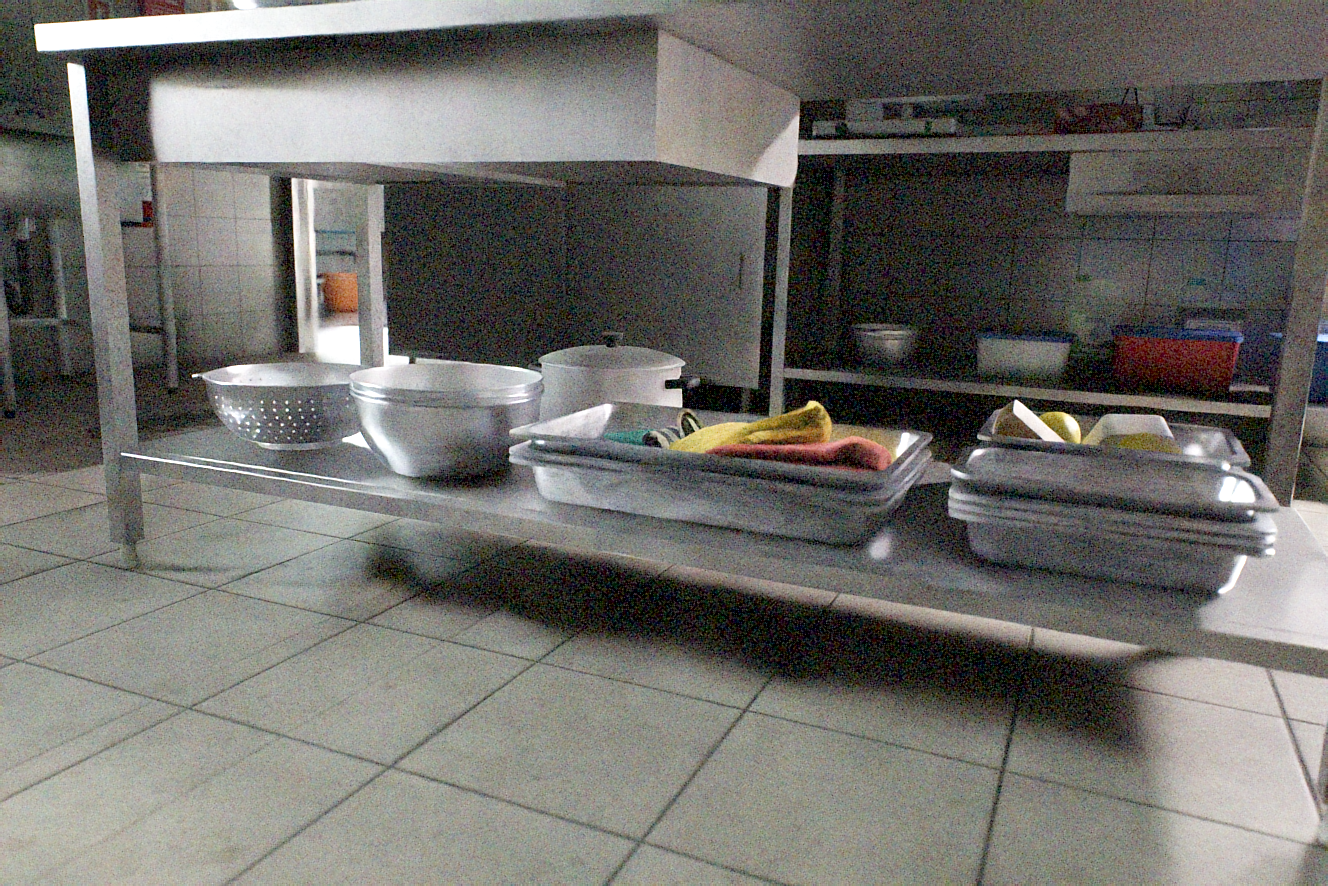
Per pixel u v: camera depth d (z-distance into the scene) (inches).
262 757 42.57
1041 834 38.55
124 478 64.04
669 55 47.15
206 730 44.75
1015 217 126.86
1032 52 49.64
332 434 64.99
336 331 220.37
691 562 47.73
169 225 156.04
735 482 48.20
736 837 37.67
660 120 46.97
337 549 70.21
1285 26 43.35
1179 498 41.16
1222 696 51.05
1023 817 39.63
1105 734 46.60
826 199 135.62
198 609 58.71
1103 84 58.90
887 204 133.17
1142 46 47.83
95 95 59.81
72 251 142.33
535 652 53.72
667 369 66.70
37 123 112.35
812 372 114.19
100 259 61.20
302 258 179.12
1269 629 39.06
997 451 49.74
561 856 36.27
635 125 47.05
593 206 123.21
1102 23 43.10
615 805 39.57
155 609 58.67
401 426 56.27
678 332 121.18
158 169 127.01
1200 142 94.00
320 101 54.50
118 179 123.82
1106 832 38.85
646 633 56.69
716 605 61.34
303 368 72.73
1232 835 39.02
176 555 68.17
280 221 176.20
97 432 107.36
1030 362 110.31
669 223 119.35
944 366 120.79
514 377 65.73
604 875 35.27
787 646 55.44
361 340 84.45
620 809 39.30
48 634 54.81
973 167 121.84
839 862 36.37
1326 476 102.44
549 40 48.19
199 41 53.77
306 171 71.78
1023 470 49.31
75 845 36.47
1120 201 97.28
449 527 76.13
